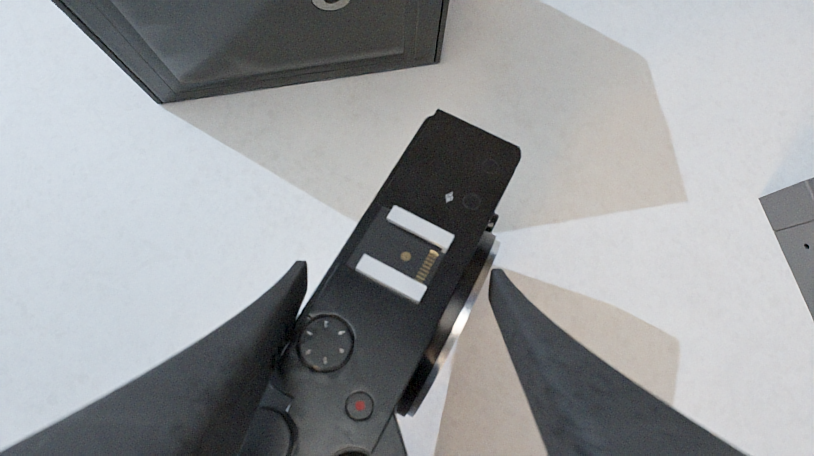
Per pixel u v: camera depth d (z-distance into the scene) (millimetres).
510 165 153
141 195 254
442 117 158
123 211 252
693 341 246
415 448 232
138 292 244
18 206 251
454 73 273
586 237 255
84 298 242
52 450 64
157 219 252
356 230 144
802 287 250
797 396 241
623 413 79
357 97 268
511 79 273
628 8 284
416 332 128
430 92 270
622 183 262
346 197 256
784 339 247
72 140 259
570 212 258
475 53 275
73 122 261
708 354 245
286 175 258
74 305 242
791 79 277
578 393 84
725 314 249
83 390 234
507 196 259
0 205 251
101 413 72
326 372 122
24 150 257
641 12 284
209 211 253
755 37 282
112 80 267
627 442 72
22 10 274
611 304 248
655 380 241
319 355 123
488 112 268
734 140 269
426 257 139
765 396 241
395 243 140
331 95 268
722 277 253
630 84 274
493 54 276
